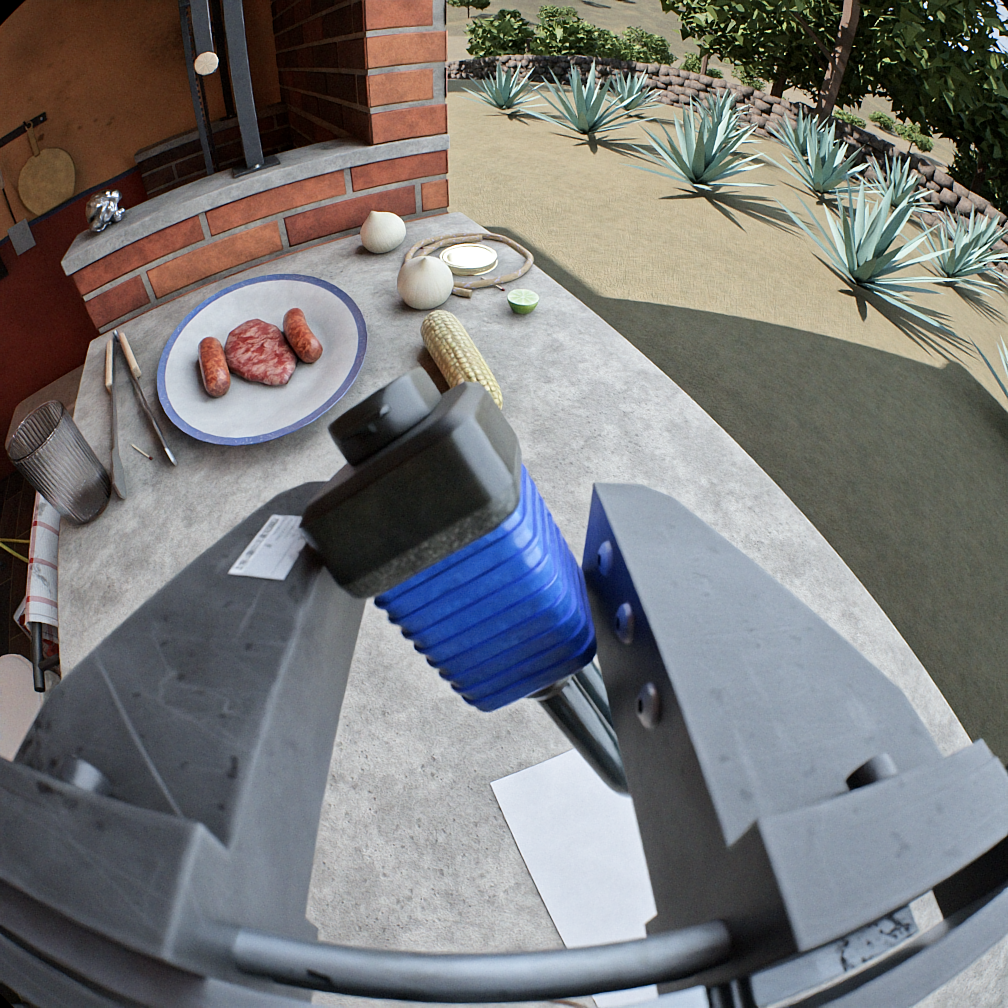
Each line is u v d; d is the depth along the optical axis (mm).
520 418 503
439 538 66
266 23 968
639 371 559
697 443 496
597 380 545
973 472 1802
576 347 579
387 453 64
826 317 2460
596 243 2703
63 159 882
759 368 2065
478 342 577
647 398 532
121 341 562
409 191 757
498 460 66
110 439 474
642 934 241
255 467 455
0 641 1102
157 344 585
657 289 2408
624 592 75
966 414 2087
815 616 65
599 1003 210
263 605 62
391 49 529
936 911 211
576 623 78
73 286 1268
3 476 1520
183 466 453
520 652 77
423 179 754
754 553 421
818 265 2949
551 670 78
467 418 64
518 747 322
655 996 211
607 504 90
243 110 529
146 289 622
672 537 81
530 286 661
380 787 299
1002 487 1763
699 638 61
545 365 556
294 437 479
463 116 5197
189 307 640
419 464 62
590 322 613
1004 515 1651
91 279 542
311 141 1040
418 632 75
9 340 1195
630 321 2197
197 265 648
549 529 90
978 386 2308
